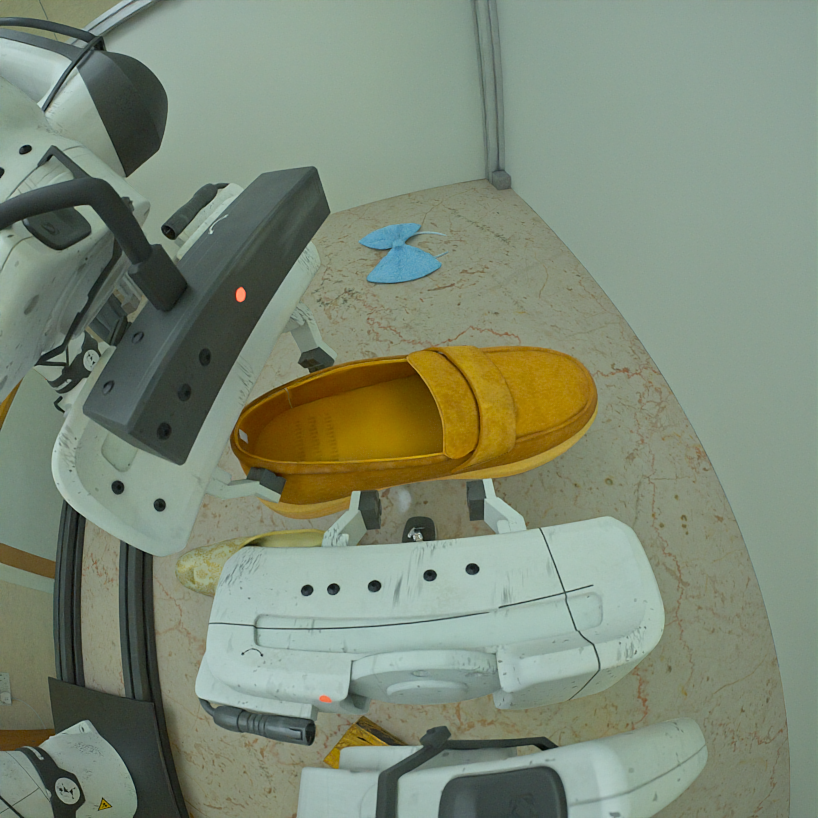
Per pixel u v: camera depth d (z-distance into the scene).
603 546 0.138
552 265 0.605
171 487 0.139
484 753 0.075
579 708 0.279
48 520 1.063
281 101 0.555
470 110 0.647
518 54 0.452
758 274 0.235
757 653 0.242
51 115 0.094
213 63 0.437
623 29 0.223
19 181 0.064
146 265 0.078
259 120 0.578
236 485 0.173
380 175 0.763
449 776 0.053
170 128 0.521
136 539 0.121
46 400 1.132
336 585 0.142
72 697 0.287
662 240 0.366
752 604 0.277
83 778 0.169
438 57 0.529
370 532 0.425
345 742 0.269
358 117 0.627
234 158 0.634
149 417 0.079
